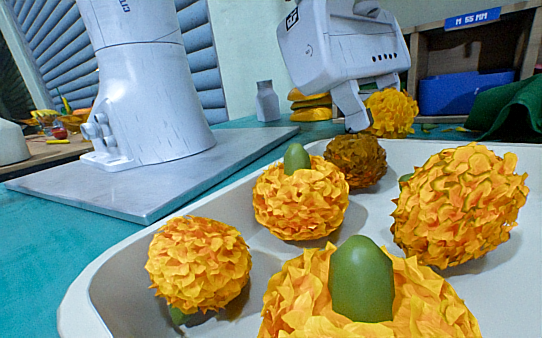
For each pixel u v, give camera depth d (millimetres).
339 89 223
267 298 69
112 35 269
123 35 269
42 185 282
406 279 59
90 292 82
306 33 186
